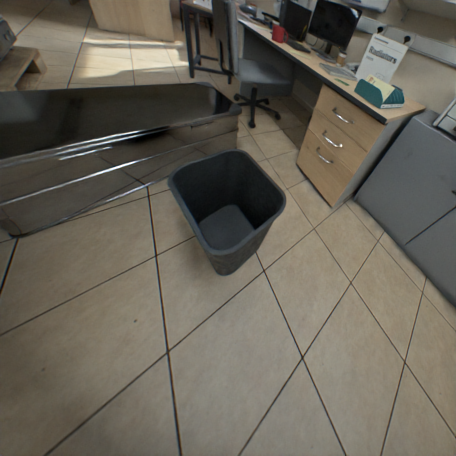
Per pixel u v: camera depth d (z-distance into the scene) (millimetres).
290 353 546
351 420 489
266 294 637
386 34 1235
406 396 560
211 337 518
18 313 443
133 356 451
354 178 912
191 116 804
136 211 700
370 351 614
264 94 1956
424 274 920
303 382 511
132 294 530
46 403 374
